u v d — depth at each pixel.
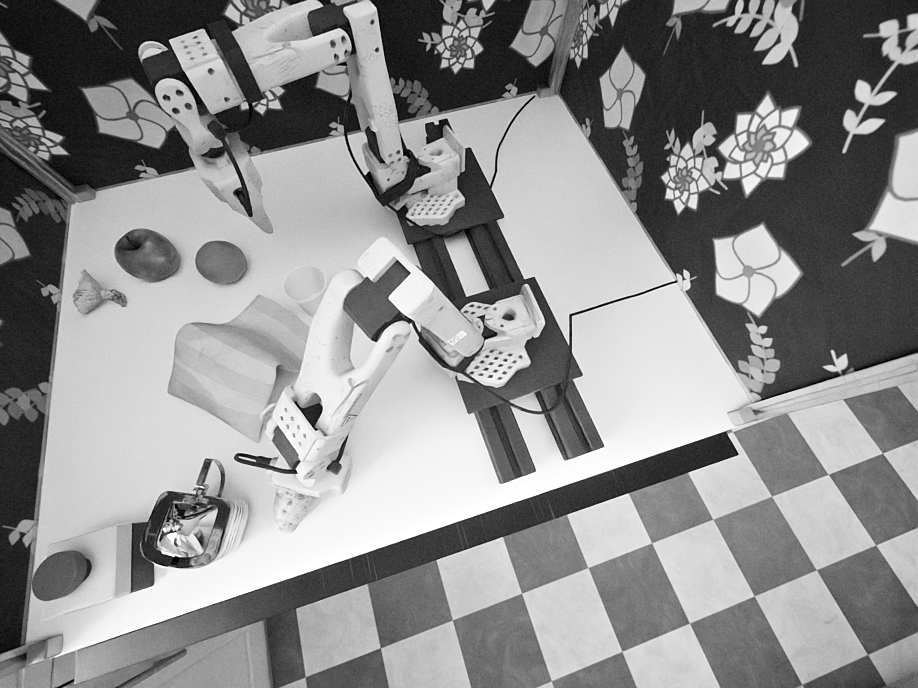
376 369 0.230
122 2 0.435
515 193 0.608
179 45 0.280
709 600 1.136
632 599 1.140
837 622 1.110
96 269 0.562
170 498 0.386
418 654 1.095
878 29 0.274
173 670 0.693
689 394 0.477
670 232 0.525
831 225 0.336
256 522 0.427
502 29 0.583
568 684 1.064
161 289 0.547
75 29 0.444
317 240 0.577
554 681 1.067
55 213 0.576
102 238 0.584
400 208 0.540
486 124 0.669
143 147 0.583
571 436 0.420
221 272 0.511
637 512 1.231
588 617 1.124
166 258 0.523
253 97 0.301
